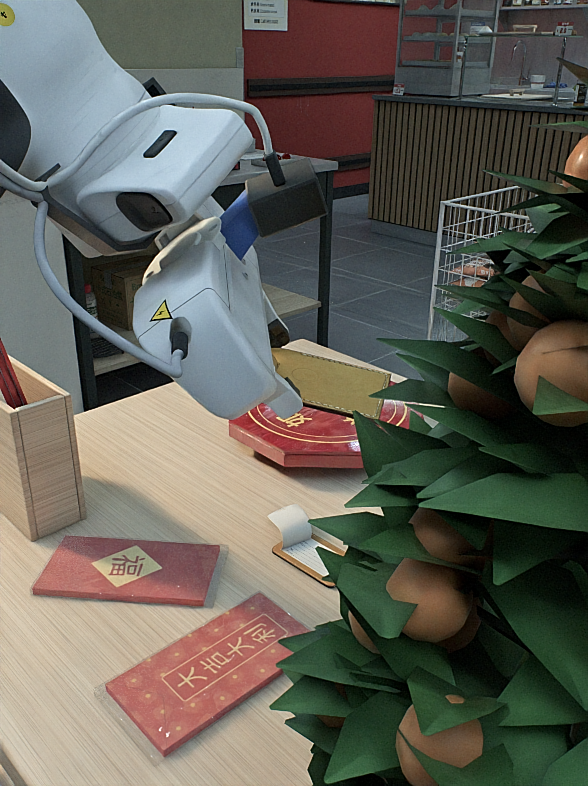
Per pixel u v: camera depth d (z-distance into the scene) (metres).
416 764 0.228
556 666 0.220
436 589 0.250
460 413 0.252
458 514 0.250
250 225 0.431
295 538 0.809
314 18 5.674
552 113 4.113
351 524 0.319
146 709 0.604
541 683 0.240
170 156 0.361
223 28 3.076
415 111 4.749
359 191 6.646
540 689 0.239
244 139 0.373
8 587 0.748
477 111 4.443
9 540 0.818
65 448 0.806
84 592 0.731
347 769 0.245
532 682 0.241
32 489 0.793
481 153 4.491
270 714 0.611
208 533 0.834
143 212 0.371
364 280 4.249
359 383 0.508
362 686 0.294
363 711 0.268
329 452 0.905
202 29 3.010
